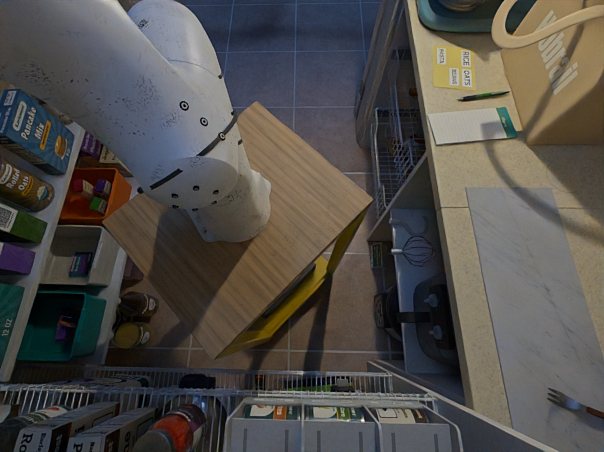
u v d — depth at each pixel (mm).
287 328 1466
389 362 1283
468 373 571
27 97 761
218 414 893
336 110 1904
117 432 515
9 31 189
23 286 765
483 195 690
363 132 1705
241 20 2205
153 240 637
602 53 554
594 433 529
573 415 539
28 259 770
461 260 643
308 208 653
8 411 656
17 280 771
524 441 401
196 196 290
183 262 619
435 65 829
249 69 2041
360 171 1750
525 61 745
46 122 814
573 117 633
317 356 1419
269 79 2006
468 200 687
